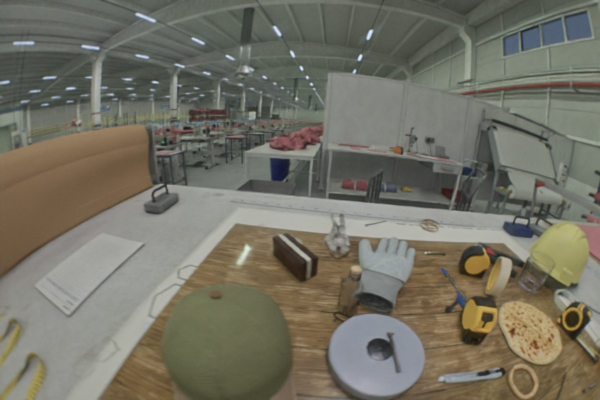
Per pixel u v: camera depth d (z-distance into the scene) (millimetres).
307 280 431
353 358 238
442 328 304
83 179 493
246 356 172
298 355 266
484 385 180
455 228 700
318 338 298
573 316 190
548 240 378
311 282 426
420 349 245
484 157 3232
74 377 108
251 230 610
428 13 6274
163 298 327
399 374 210
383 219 749
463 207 1760
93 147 522
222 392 142
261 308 230
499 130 2676
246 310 212
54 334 144
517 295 346
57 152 367
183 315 188
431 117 3131
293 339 294
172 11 6867
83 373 125
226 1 6769
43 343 112
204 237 552
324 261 498
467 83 7230
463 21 6155
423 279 439
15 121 2328
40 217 310
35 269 233
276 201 845
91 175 529
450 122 3115
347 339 269
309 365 251
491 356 225
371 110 3208
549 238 377
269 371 177
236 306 212
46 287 212
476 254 416
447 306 341
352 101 3188
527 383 148
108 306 263
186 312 192
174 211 682
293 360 257
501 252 489
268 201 839
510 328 260
